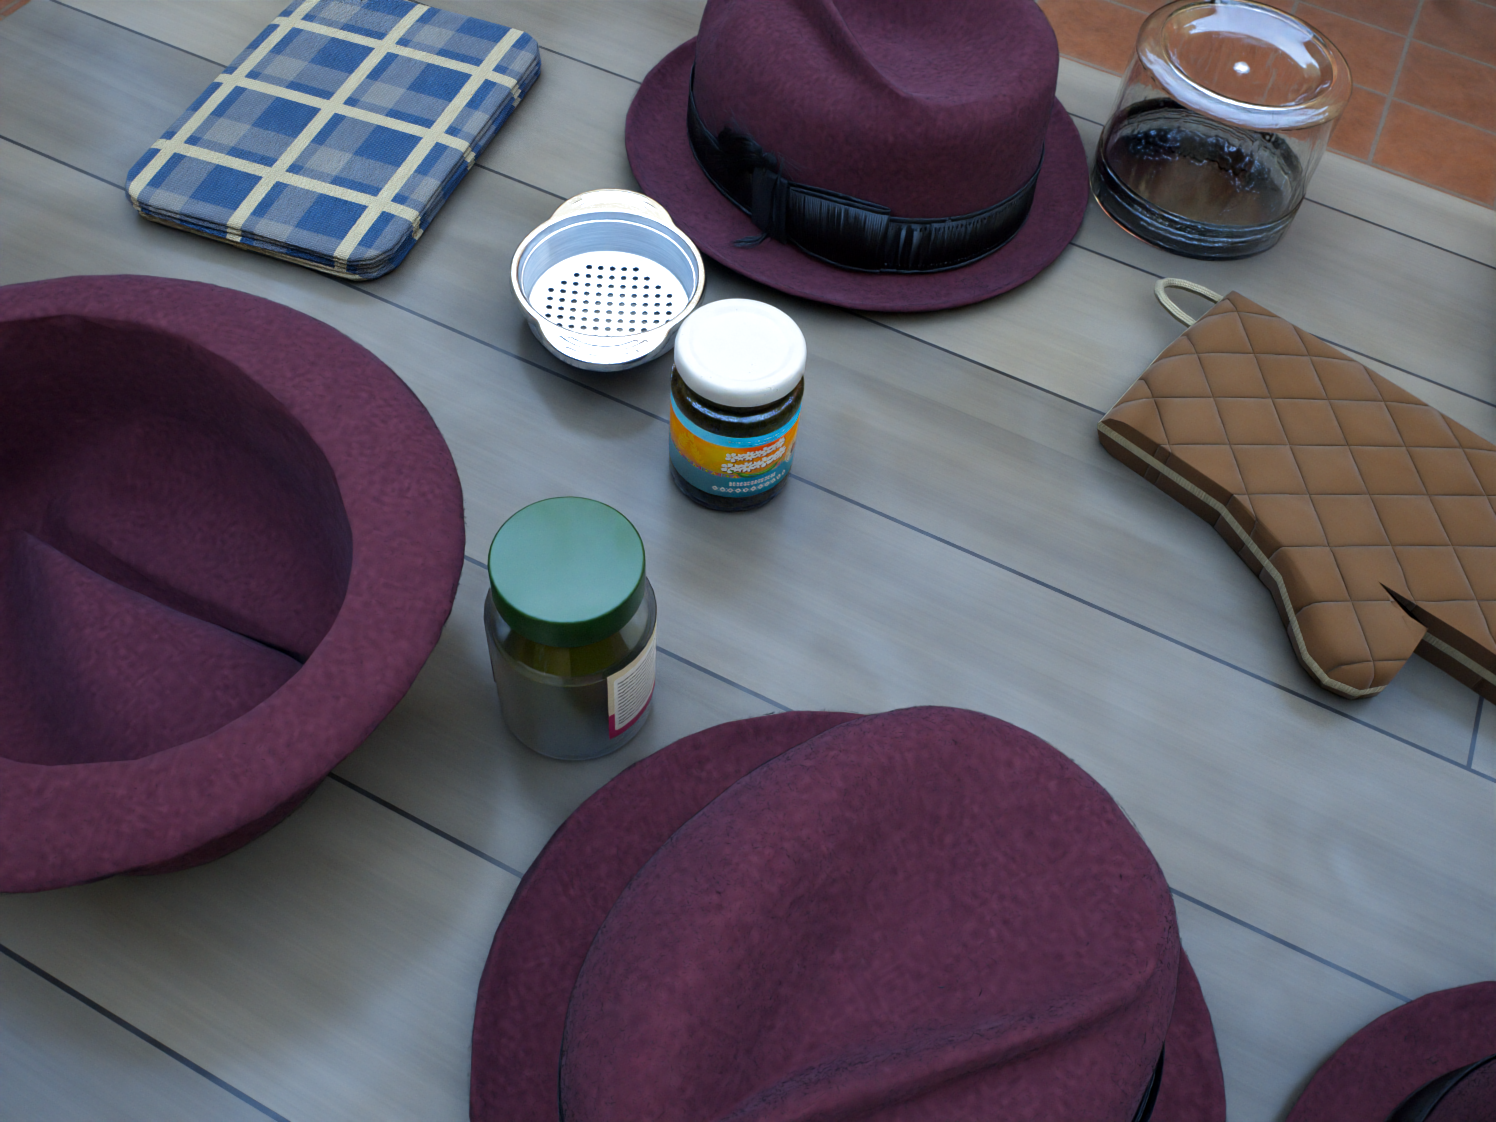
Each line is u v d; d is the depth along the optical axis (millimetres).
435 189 698
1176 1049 475
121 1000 464
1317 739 560
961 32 685
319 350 515
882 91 637
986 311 696
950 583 594
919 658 570
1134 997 388
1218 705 566
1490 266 748
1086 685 568
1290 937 508
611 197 683
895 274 700
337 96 732
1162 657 579
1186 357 654
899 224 674
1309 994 495
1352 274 735
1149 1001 394
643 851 506
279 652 544
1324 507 602
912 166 648
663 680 555
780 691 556
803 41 671
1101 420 636
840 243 685
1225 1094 472
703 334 558
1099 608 591
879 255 687
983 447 641
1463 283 738
